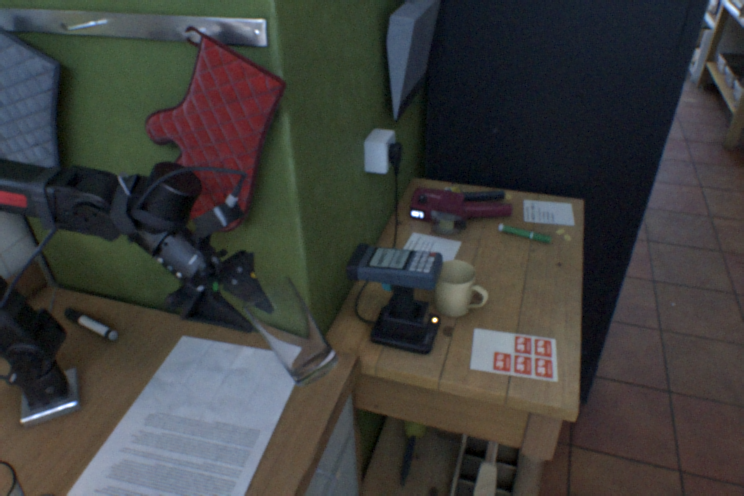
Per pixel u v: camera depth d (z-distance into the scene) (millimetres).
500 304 1116
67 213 652
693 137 3715
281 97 701
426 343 1010
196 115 743
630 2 1196
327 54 855
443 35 1358
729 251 2656
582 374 1833
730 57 4204
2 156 914
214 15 705
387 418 1692
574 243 1282
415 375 972
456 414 1029
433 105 1468
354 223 1127
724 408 1912
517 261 1232
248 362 938
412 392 1033
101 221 652
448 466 1553
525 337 1036
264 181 832
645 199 1430
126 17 737
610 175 1426
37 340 778
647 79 1271
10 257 1054
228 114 726
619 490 1679
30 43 824
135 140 867
